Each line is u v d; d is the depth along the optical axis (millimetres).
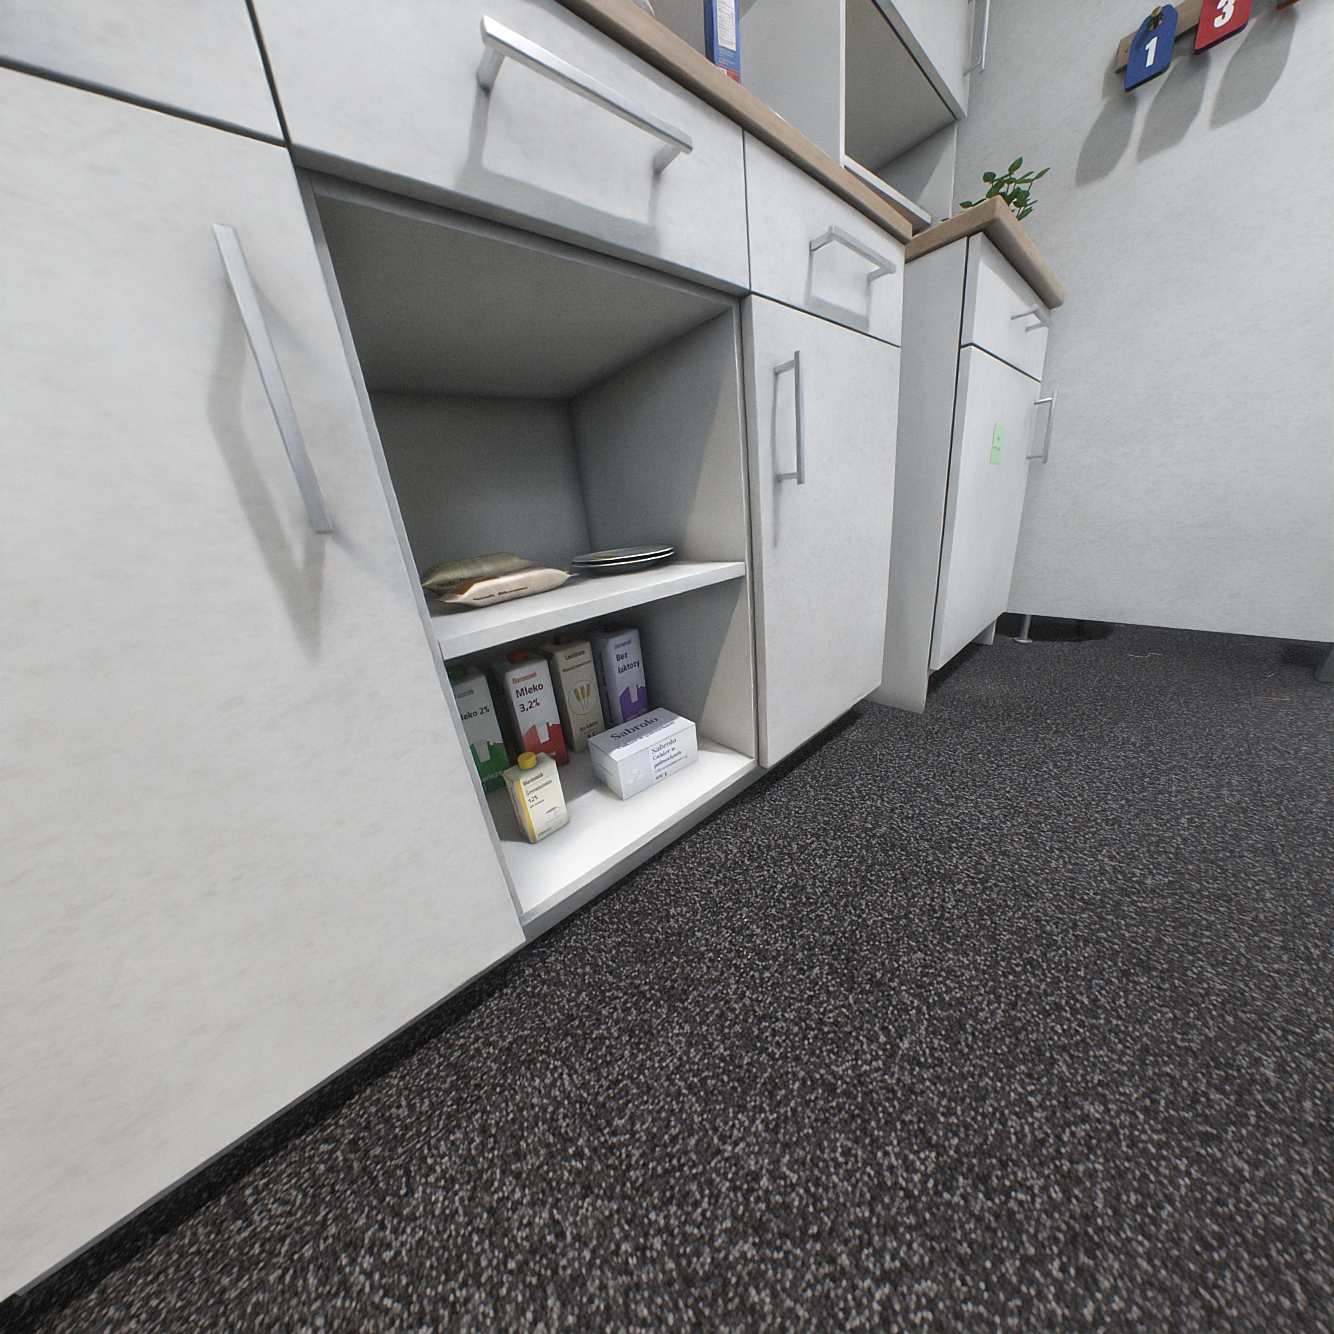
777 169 448
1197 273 814
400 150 250
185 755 246
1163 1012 369
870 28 741
